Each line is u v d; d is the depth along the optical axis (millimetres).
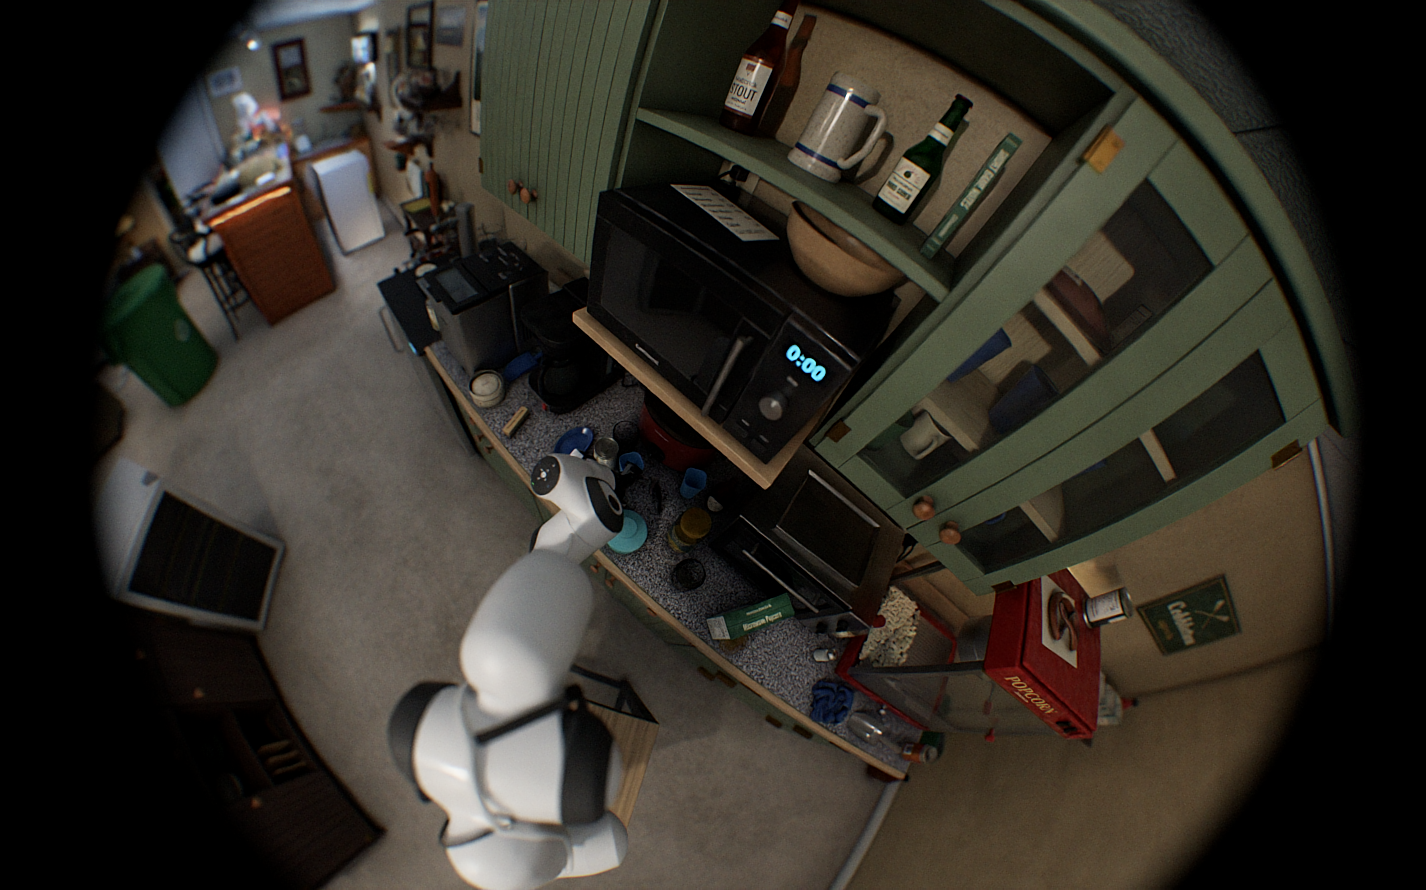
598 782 188
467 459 1661
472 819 147
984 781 975
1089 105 171
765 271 481
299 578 936
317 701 711
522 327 1002
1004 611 531
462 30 704
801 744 1445
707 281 470
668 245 469
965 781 1055
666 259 487
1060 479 360
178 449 674
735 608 899
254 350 1232
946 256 505
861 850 1078
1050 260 252
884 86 422
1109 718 595
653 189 533
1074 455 333
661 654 1520
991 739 564
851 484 1055
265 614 738
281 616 796
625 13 295
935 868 738
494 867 121
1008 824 696
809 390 480
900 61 376
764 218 616
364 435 1448
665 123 415
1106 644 699
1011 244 279
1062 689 404
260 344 1274
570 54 375
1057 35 120
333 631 922
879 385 472
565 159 533
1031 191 261
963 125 395
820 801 1271
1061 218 222
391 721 160
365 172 1638
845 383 868
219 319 1106
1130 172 149
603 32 328
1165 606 503
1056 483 367
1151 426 246
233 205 662
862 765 1439
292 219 1123
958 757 1211
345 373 1544
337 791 499
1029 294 286
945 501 504
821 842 1123
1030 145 348
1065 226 223
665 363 630
